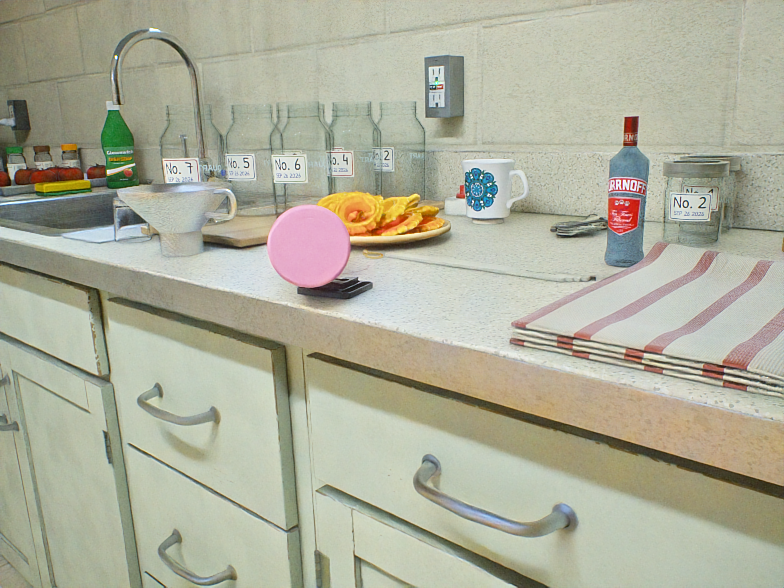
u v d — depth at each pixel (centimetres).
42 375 117.4
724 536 43.7
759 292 56.9
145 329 89.3
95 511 116.6
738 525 43.0
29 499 136.6
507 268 71.5
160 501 97.2
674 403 40.2
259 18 148.9
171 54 173.4
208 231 96.1
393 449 62.6
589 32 101.9
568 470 50.5
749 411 37.6
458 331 52.6
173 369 86.6
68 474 121.4
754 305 53.2
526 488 53.4
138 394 94.6
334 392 66.5
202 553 92.0
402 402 60.5
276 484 76.6
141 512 102.3
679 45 94.1
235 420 79.4
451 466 58.2
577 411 44.6
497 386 48.5
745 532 42.8
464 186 103.8
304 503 77.2
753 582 43.1
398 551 65.2
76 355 106.0
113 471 106.0
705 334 46.4
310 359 67.8
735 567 43.7
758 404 38.0
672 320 50.0
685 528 45.4
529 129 111.8
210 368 80.7
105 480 108.8
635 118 69.1
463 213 112.1
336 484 69.3
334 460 68.7
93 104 205.1
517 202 114.2
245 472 80.4
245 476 80.6
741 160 90.5
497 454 54.6
